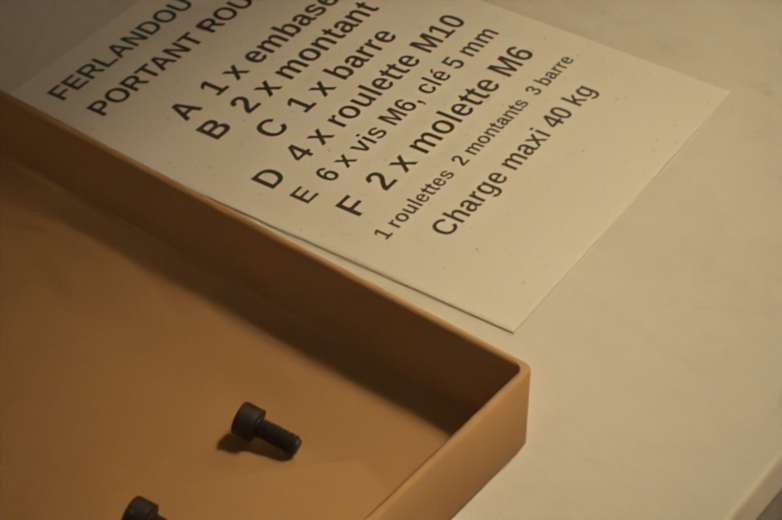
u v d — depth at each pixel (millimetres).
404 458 524
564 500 516
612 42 684
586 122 646
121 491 515
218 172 626
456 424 534
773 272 587
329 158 631
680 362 557
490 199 614
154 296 576
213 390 545
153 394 544
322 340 561
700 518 510
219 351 558
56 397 543
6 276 584
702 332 567
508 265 589
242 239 565
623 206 611
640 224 606
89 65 674
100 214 606
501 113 650
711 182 622
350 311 550
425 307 576
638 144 636
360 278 541
